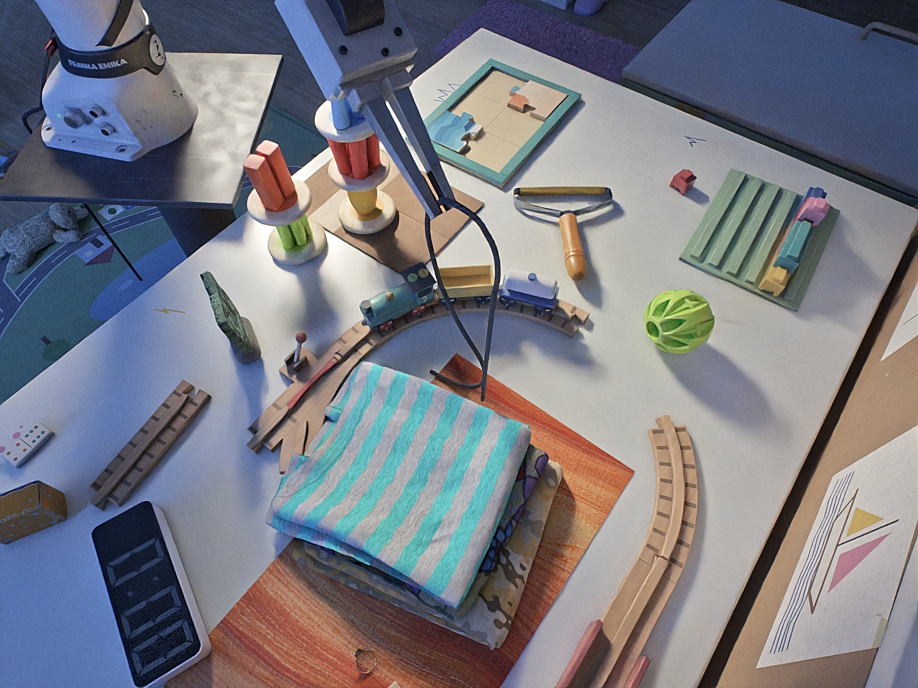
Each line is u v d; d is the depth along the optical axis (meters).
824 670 0.377
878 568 0.391
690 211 0.791
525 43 1.973
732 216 0.777
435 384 0.659
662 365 0.667
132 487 0.597
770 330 0.689
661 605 0.528
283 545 0.571
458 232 0.779
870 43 1.180
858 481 0.499
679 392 0.649
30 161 0.817
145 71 0.760
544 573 0.552
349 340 0.677
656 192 0.811
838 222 0.776
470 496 0.548
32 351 1.370
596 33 2.002
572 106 0.904
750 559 0.556
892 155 1.009
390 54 0.401
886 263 0.738
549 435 0.624
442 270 0.685
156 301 0.729
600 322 0.699
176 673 0.506
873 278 0.726
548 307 0.678
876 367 0.631
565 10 2.089
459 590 0.500
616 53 1.938
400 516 0.544
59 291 1.462
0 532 0.553
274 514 0.565
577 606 0.537
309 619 0.535
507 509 0.549
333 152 0.685
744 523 0.573
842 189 0.807
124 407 0.652
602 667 0.494
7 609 0.545
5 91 1.904
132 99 0.768
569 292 0.724
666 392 0.649
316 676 0.511
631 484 0.596
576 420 0.634
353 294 0.728
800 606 0.458
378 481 0.570
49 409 0.653
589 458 0.610
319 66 0.402
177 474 0.610
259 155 0.652
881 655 0.335
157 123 0.807
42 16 2.136
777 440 0.617
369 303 0.647
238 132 0.841
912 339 0.586
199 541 0.574
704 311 0.620
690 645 0.519
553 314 0.696
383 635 0.527
